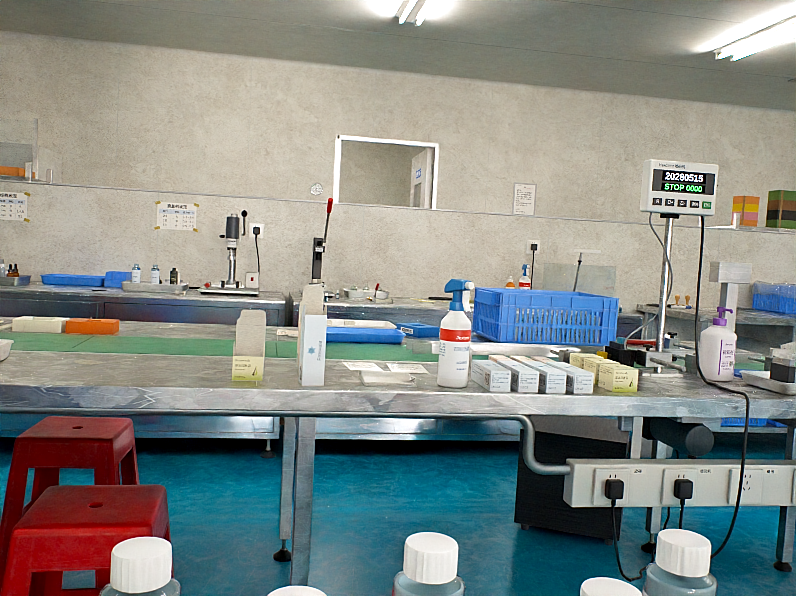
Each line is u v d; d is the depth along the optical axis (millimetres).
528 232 4450
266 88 6720
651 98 7388
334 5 5128
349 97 6860
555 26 5319
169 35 6136
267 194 6794
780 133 7680
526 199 7237
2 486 2999
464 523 2873
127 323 2381
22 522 1498
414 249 4332
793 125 7699
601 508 2709
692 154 7521
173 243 4086
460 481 3397
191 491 3062
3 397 1365
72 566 1484
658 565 422
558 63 6324
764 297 4607
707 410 1627
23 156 5752
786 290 4411
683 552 410
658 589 415
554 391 1581
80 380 1431
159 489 1737
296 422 1661
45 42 6362
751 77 6438
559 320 2390
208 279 4135
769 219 5059
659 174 1821
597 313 2411
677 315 4146
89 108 6466
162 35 6149
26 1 5444
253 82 6696
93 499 1652
